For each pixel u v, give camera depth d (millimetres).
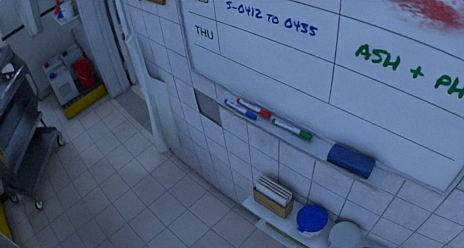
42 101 2503
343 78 660
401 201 732
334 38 622
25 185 1490
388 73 569
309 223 956
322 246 955
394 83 570
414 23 475
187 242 1432
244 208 1623
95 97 2469
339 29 601
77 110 2331
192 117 1387
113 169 1857
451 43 437
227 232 1493
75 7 2097
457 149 517
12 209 1389
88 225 1449
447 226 637
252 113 888
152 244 1402
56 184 1683
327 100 729
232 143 1240
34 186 1501
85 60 2463
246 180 1362
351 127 718
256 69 856
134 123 2248
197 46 1007
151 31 1228
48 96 2572
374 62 580
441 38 448
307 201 1090
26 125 1707
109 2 2140
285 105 851
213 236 1471
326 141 801
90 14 2037
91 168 1848
